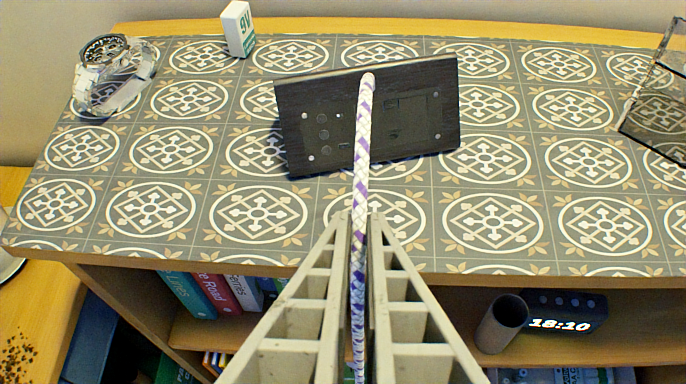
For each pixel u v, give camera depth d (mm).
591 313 539
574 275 305
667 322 584
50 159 384
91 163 379
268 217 342
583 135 375
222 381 72
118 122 405
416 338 97
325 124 339
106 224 344
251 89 420
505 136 377
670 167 353
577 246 318
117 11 505
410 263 116
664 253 310
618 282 311
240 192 356
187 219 344
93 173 373
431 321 93
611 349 571
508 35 452
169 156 379
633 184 345
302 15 500
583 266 309
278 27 472
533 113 390
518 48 439
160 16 509
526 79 414
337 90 330
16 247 338
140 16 510
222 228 338
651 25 466
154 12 505
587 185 346
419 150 358
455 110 348
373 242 129
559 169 356
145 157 380
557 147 368
